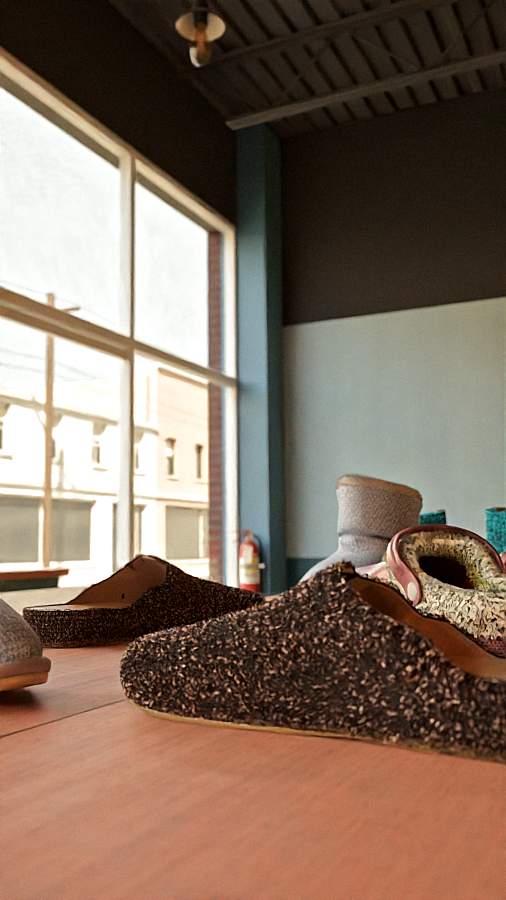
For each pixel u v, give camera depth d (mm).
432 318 5632
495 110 5585
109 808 272
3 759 337
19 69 3938
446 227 5652
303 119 5980
